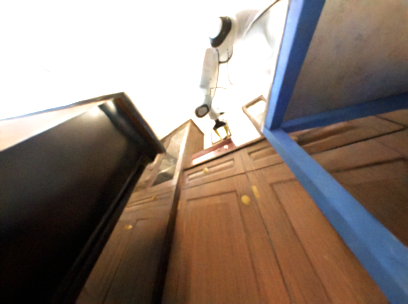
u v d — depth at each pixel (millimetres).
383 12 148
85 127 270
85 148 265
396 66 196
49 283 191
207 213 430
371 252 109
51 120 267
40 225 188
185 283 332
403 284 92
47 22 1691
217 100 2437
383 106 227
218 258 318
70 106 400
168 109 2888
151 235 595
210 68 546
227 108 1850
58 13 1622
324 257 214
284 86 197
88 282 693
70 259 219
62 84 1672
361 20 154
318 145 335
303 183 190
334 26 159
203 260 339
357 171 258
